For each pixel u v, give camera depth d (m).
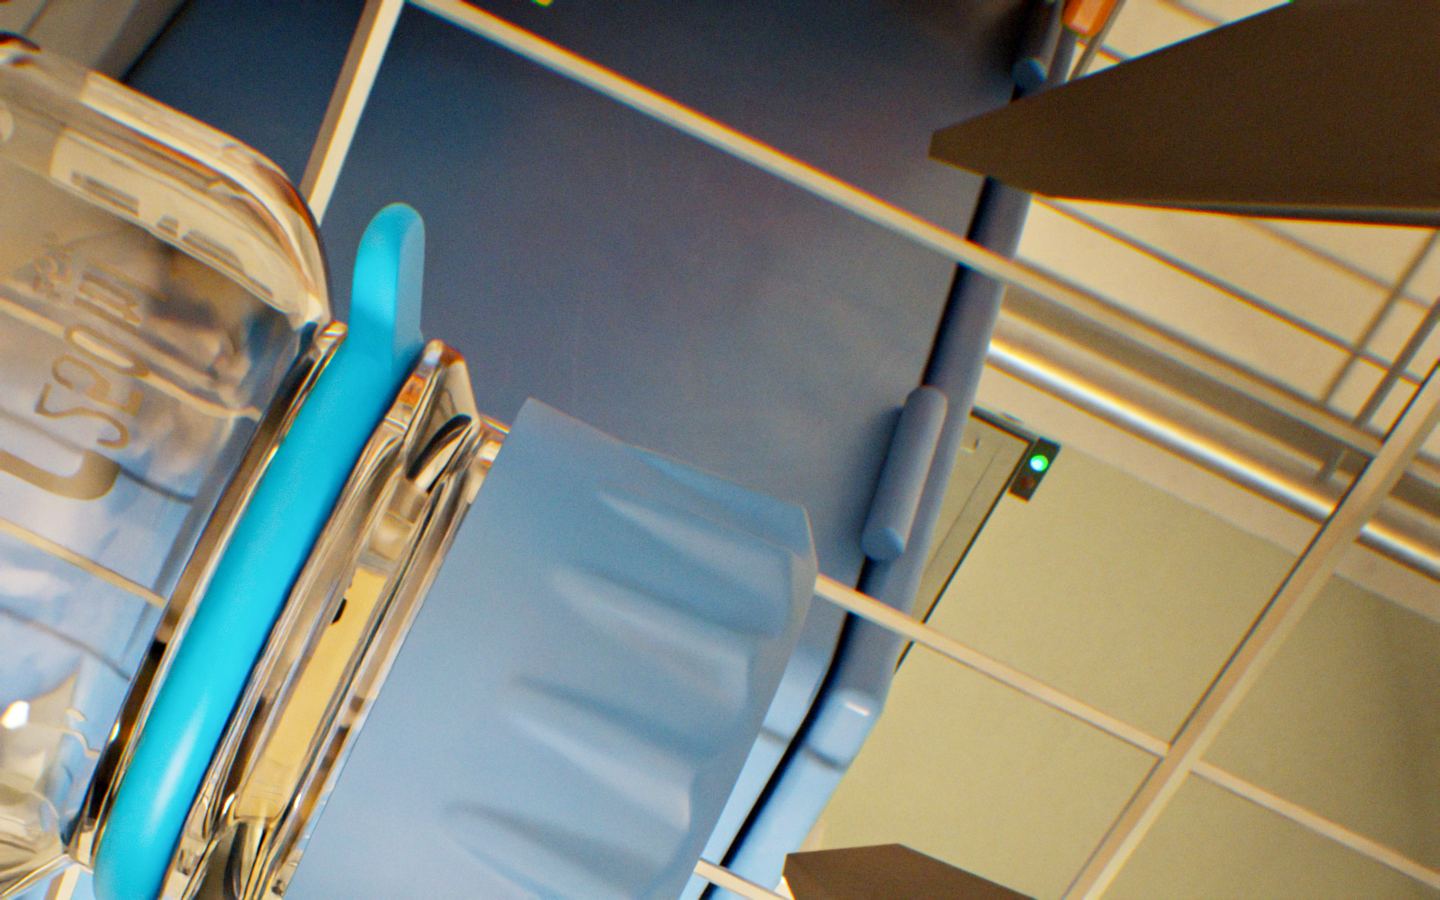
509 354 0.668
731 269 0.721
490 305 0.679
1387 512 1.385
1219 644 4.523
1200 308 1.428
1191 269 1.339
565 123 0.742
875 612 0.565
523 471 0.227
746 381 0.691
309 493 0.219
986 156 0.172
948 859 4.930
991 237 0.772
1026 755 4.755
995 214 0.781
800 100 0.787
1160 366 1.437
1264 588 4.440
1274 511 1.468
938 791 4.849
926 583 4.578
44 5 0.593
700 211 0.734
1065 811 4.801
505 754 0.220
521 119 0.736
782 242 0.737
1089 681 4.633
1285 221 1.388
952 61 0.830
